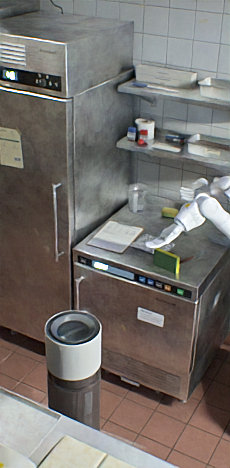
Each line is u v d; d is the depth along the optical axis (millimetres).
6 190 3290
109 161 3400
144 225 3474
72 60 2798
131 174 3737
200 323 3156
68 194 3090
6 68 2935
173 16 3174
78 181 3143
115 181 3536
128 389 3564
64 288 3400
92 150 3191
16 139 3096
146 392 3546
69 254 3269
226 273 3385
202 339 3285
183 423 3345
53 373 2558
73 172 3091
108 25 3111
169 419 3368
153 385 3405
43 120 2959
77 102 2932
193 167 3503
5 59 2917
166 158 3565
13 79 2942
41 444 2079
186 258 3169
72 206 3155
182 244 3295
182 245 3286
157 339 3220
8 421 2163
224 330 3727
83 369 2521
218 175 3446
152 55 3326
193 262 3137
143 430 3294
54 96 2897
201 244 3301
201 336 3248
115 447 2076
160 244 2532
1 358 3772
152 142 3370
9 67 2924
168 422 3349
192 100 3031
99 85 3080
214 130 3340
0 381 3595
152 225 3476
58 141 2970
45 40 2763
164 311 3111
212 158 3187
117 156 3474
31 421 2166
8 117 3060
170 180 3617
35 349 3854
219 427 3326
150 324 3198
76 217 3225
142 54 3353
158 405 3461
